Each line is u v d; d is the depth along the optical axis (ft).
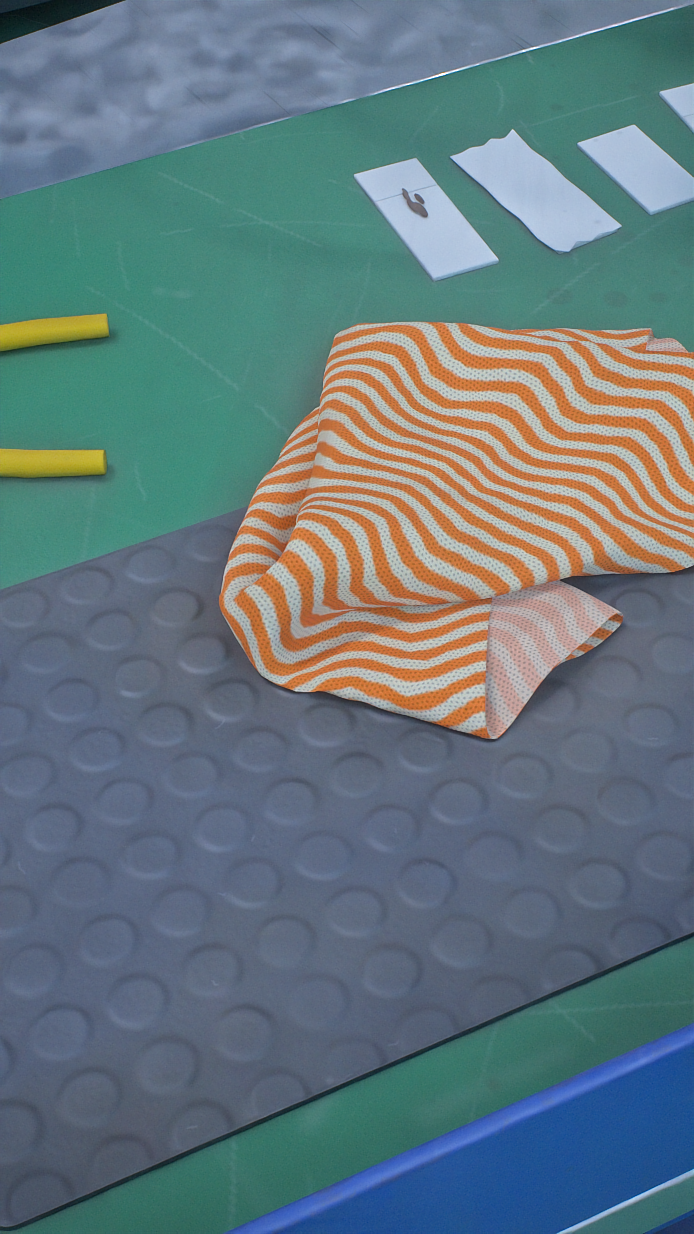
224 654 2.551
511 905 2.286
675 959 2.245
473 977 2.222
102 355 2.966
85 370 2.944
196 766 2.429
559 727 2.462
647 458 2.736
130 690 2.513
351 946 2.252
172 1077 2.144
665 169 3.247
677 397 2.783
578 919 2.272
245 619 2.471
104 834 2.362
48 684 2.521
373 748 2.444
